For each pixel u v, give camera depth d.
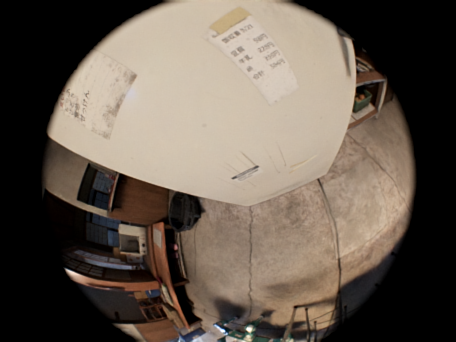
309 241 0.450
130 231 0.960
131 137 0.122
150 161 0.182
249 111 0.135
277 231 0.592
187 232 1.066
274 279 0.461
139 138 0.130
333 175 0.470
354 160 0.376
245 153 0.220
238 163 0.248
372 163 0.262
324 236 0.402
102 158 0.123
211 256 0.798
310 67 0.062
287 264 0.467
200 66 0.071
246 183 0.359
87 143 0.075
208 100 0.112
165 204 1.462
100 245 1.123
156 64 0.052
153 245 1.009
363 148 0.324
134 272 0.806
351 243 0.260
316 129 0.172
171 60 0.055
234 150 0.207
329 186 0.473
